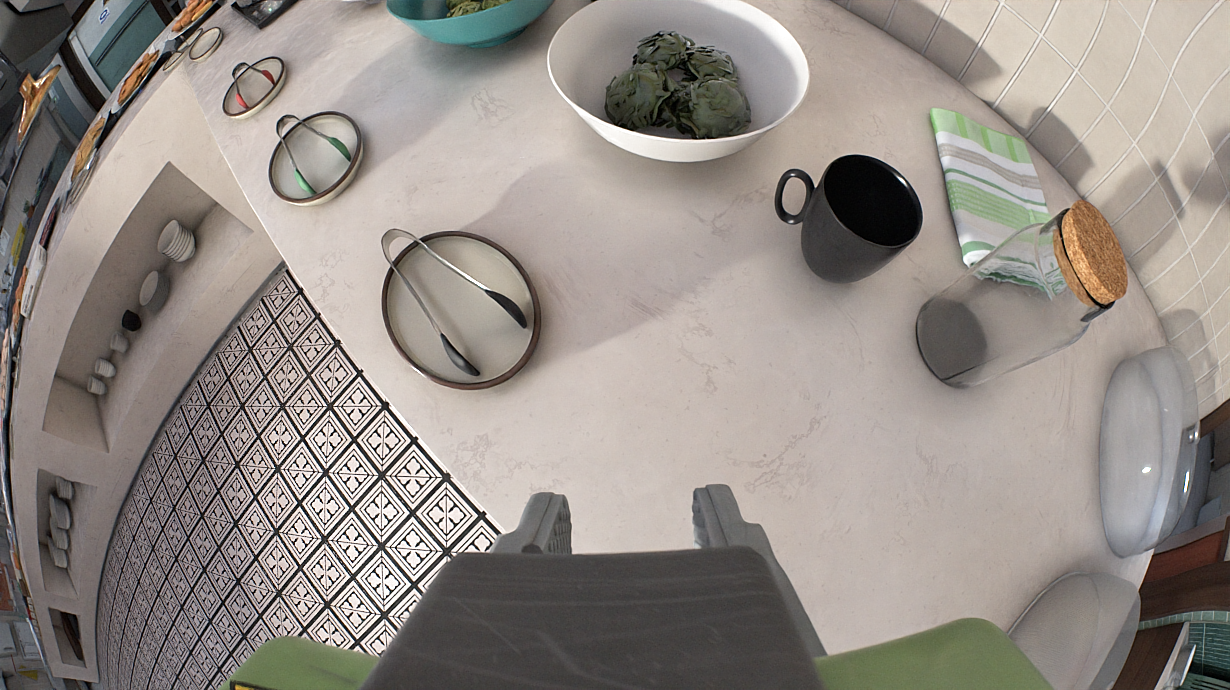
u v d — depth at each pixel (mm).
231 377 1372
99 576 1057
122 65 2535
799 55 356
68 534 937
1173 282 275
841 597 307
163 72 688
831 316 376
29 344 508
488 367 373
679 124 400
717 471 345
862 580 309
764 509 333
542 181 434
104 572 1114
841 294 381
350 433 1288
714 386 365
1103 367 336
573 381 373
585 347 381
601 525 338
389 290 393
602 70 430
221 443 1299
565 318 389
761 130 324
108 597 1069
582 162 438
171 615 1087
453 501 1214
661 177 427
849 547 318
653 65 372
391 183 448
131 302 1186
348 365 1354
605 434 359
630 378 371
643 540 333
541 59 492
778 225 405
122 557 1152
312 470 1258
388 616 1118
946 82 465
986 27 363
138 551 1167
